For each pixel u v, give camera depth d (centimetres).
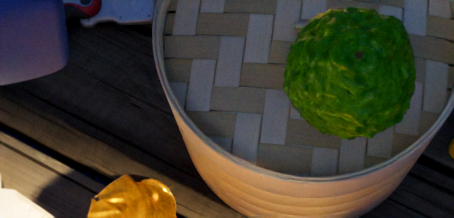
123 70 51.2
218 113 37.5
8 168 49.6
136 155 49.5
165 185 48.3
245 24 38.4
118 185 44.8
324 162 36.7
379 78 31.4
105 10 51.1
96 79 51.1
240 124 37.2
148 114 50.2
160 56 37.2
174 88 38.3
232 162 35.6
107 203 43.8
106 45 51.8
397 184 44.9
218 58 38.1
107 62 51.4
